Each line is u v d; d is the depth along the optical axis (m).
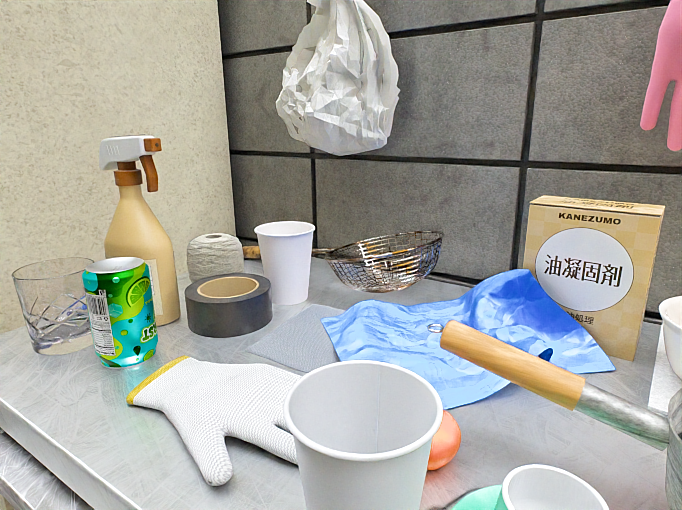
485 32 0.651
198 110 0.889
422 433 0.270
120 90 0.754
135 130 0.786
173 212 0.875
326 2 0.725
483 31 0.652
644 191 0.589
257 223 1.011
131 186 0.570
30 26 0.634
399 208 0.799
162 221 0.858
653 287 0.609
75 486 0.373
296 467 0.353
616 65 0.574
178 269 0.905
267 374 0.436
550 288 0.538
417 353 0.502
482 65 0.664
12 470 0.424
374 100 0.697
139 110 0.787
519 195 0.690
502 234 0.707
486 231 0.720
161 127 0.827
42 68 0.654
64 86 0.682
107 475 0.346
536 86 0.632
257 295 0.576
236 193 1.026
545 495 0.276
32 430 0.403
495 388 0.440
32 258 0.680
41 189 0.676
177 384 0.436
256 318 0.581
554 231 0.520
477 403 0.430
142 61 0.778
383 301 0.676
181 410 0.389
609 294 0.500
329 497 0.230
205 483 0.338
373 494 0.223
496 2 0.634
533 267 0.545
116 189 0.773
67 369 0.497
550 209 0.518
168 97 0.830
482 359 0.338
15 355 0.528
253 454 0.367
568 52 0.600
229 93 0.964
